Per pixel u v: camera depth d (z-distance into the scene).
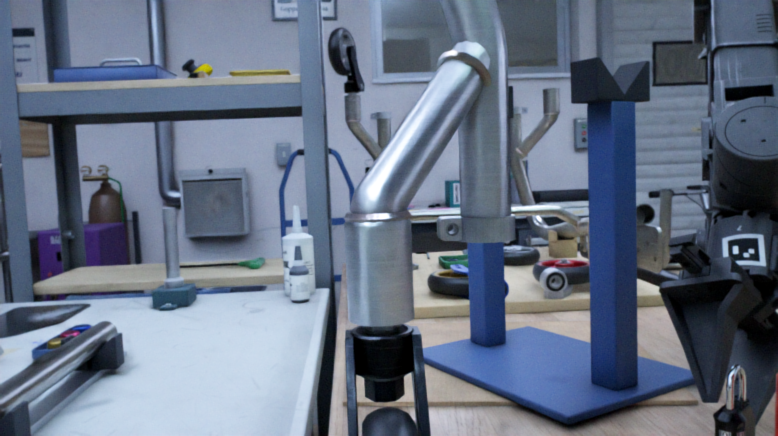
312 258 1.143
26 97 1.206
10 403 0.528
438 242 3.486
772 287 0.467
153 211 3.394
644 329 0.832
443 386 0.637
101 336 0.726
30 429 0.526
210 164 3.391
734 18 0.623
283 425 0.567
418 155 0.352
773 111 0.470
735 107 0.484
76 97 1.210
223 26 3.342
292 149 3.408
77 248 1.477
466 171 0.398
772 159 0.449
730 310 0.439
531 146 1.486
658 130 3.455
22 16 3.285
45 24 1.406
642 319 0.883
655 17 3.433
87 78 1.264
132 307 1.097
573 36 3.530
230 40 3.349
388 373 0.340
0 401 0.518
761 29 0.603
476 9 0.384
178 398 0.645
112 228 2.936
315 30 1.221
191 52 3.343
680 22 3.436
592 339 0.600
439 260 1.305
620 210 0.571
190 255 3.421
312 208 1.246
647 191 3.473
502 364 0.672
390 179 0.342
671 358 0.710
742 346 0.497
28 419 0.524
